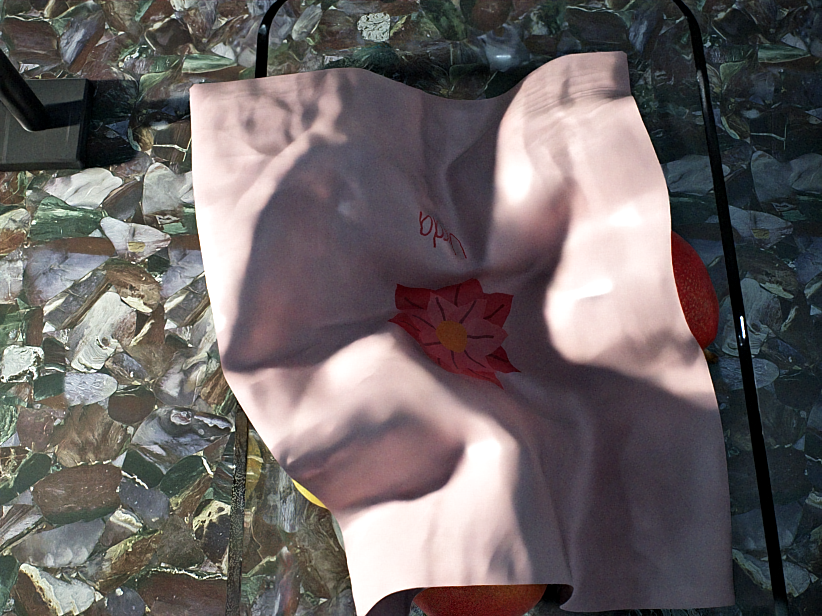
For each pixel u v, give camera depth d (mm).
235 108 434
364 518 391
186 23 542
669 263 384
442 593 364
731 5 547
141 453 450
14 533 436
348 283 435
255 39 538
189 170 506
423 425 371
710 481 400
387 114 448
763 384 463
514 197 424
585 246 421
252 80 452
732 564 397
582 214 422
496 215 427
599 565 406
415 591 352
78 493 443
